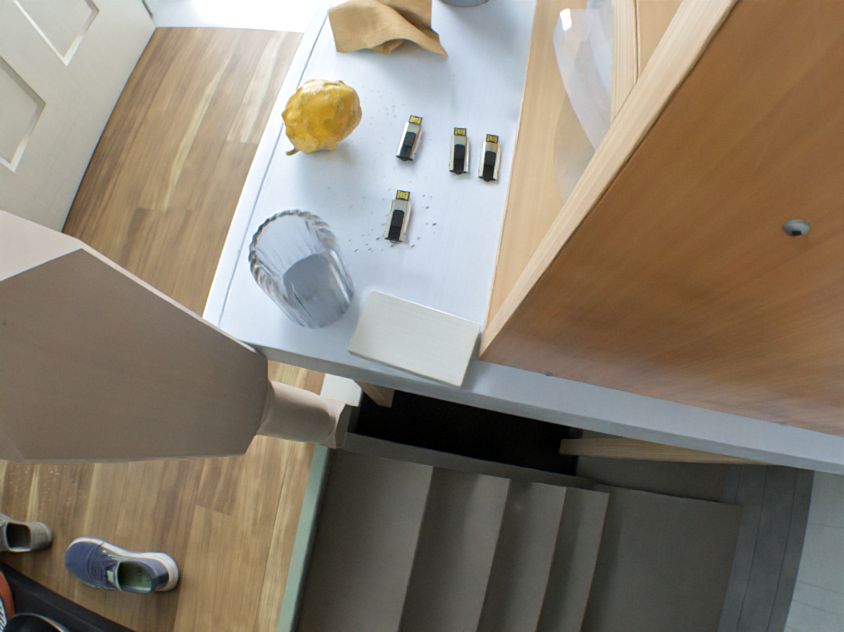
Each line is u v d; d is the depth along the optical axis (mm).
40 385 164
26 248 152
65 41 955
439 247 431
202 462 1041
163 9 1308
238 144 1198
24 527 979
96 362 200
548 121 436
